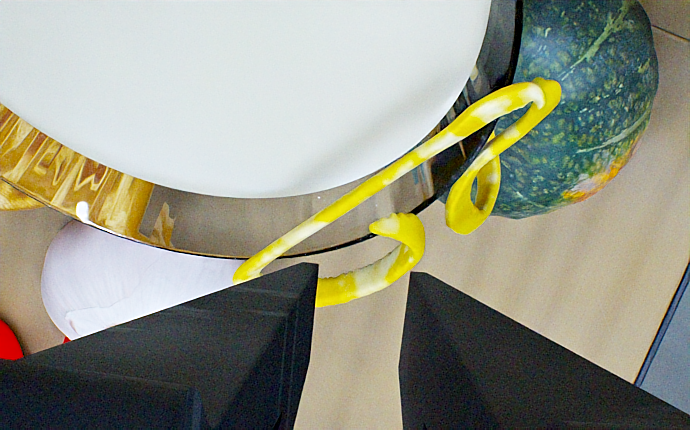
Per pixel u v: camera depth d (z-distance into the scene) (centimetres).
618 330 54.3
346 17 28.9
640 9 45.2
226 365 14.4
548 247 53.3
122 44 30.8
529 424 13.7
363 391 59.6
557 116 44.2
